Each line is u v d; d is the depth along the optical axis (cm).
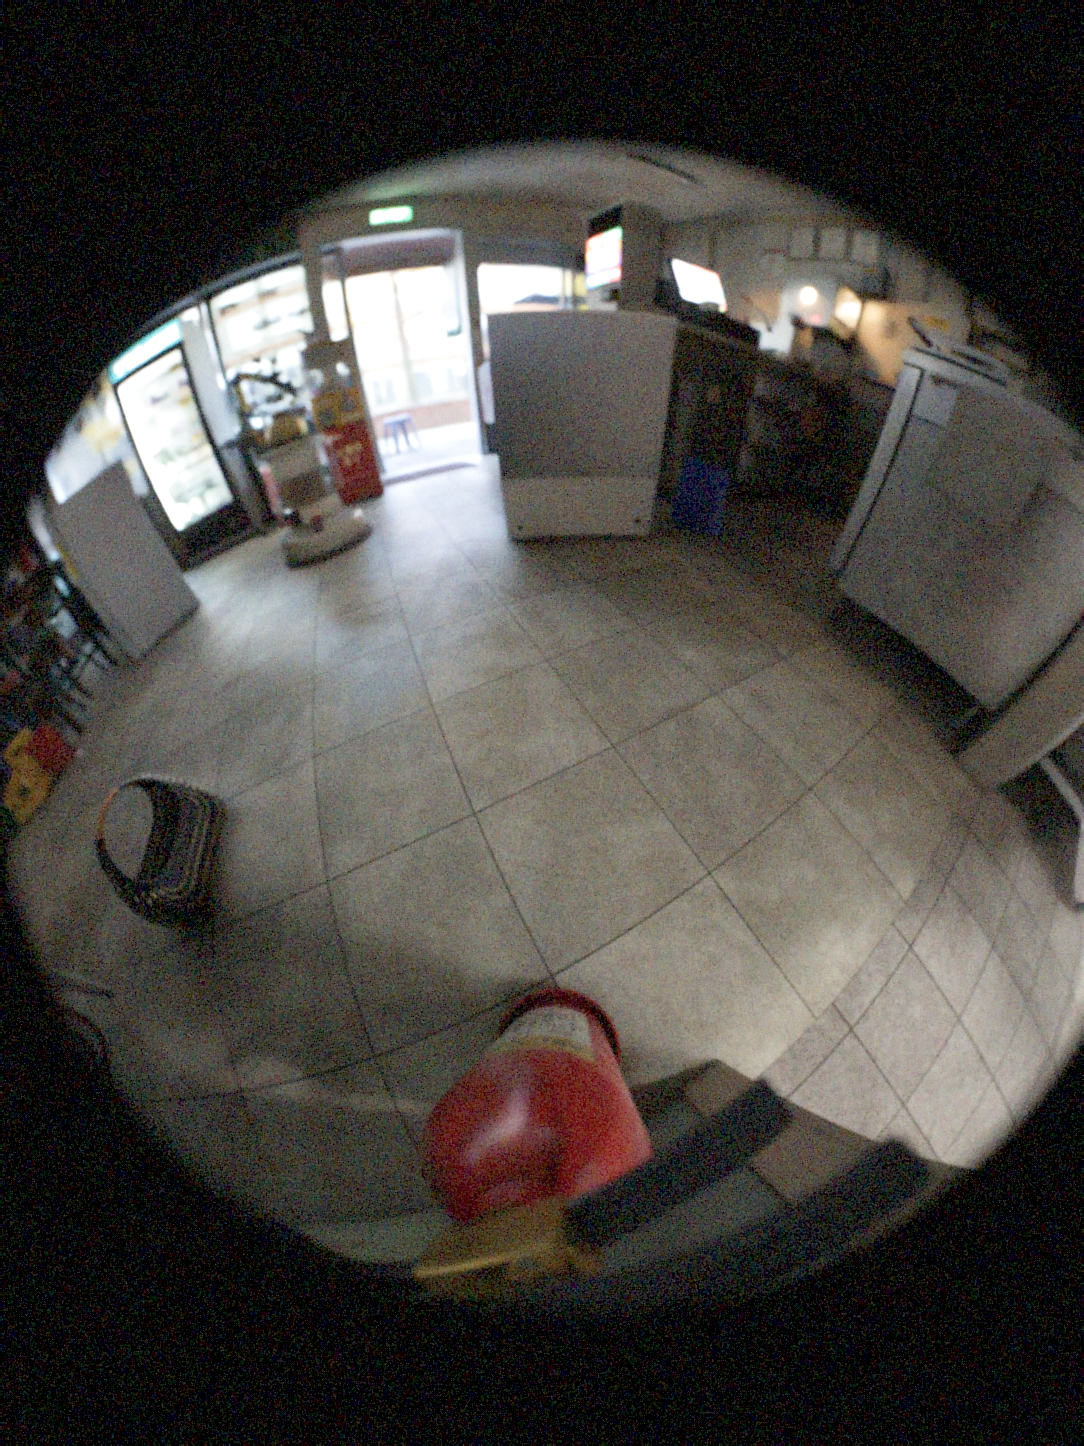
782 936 44.6
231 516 158.1
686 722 70.8
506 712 72.2
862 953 41.2
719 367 108.0
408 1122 28.3
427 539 134.2
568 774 63.1
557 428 93.6
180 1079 21.2
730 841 54.8
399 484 214.1
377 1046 34.5
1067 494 20.8
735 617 96.1
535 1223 5.3
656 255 72.0
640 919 47.5
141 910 30.0
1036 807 52.6
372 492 188.4
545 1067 14.5
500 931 46.3
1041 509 28.4
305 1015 35.4
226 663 86.2
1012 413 21.7
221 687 79.0
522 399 84.8
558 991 39.1
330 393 128.2
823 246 70.5
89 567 55.7
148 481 100.0
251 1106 23.6
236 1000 34.0
